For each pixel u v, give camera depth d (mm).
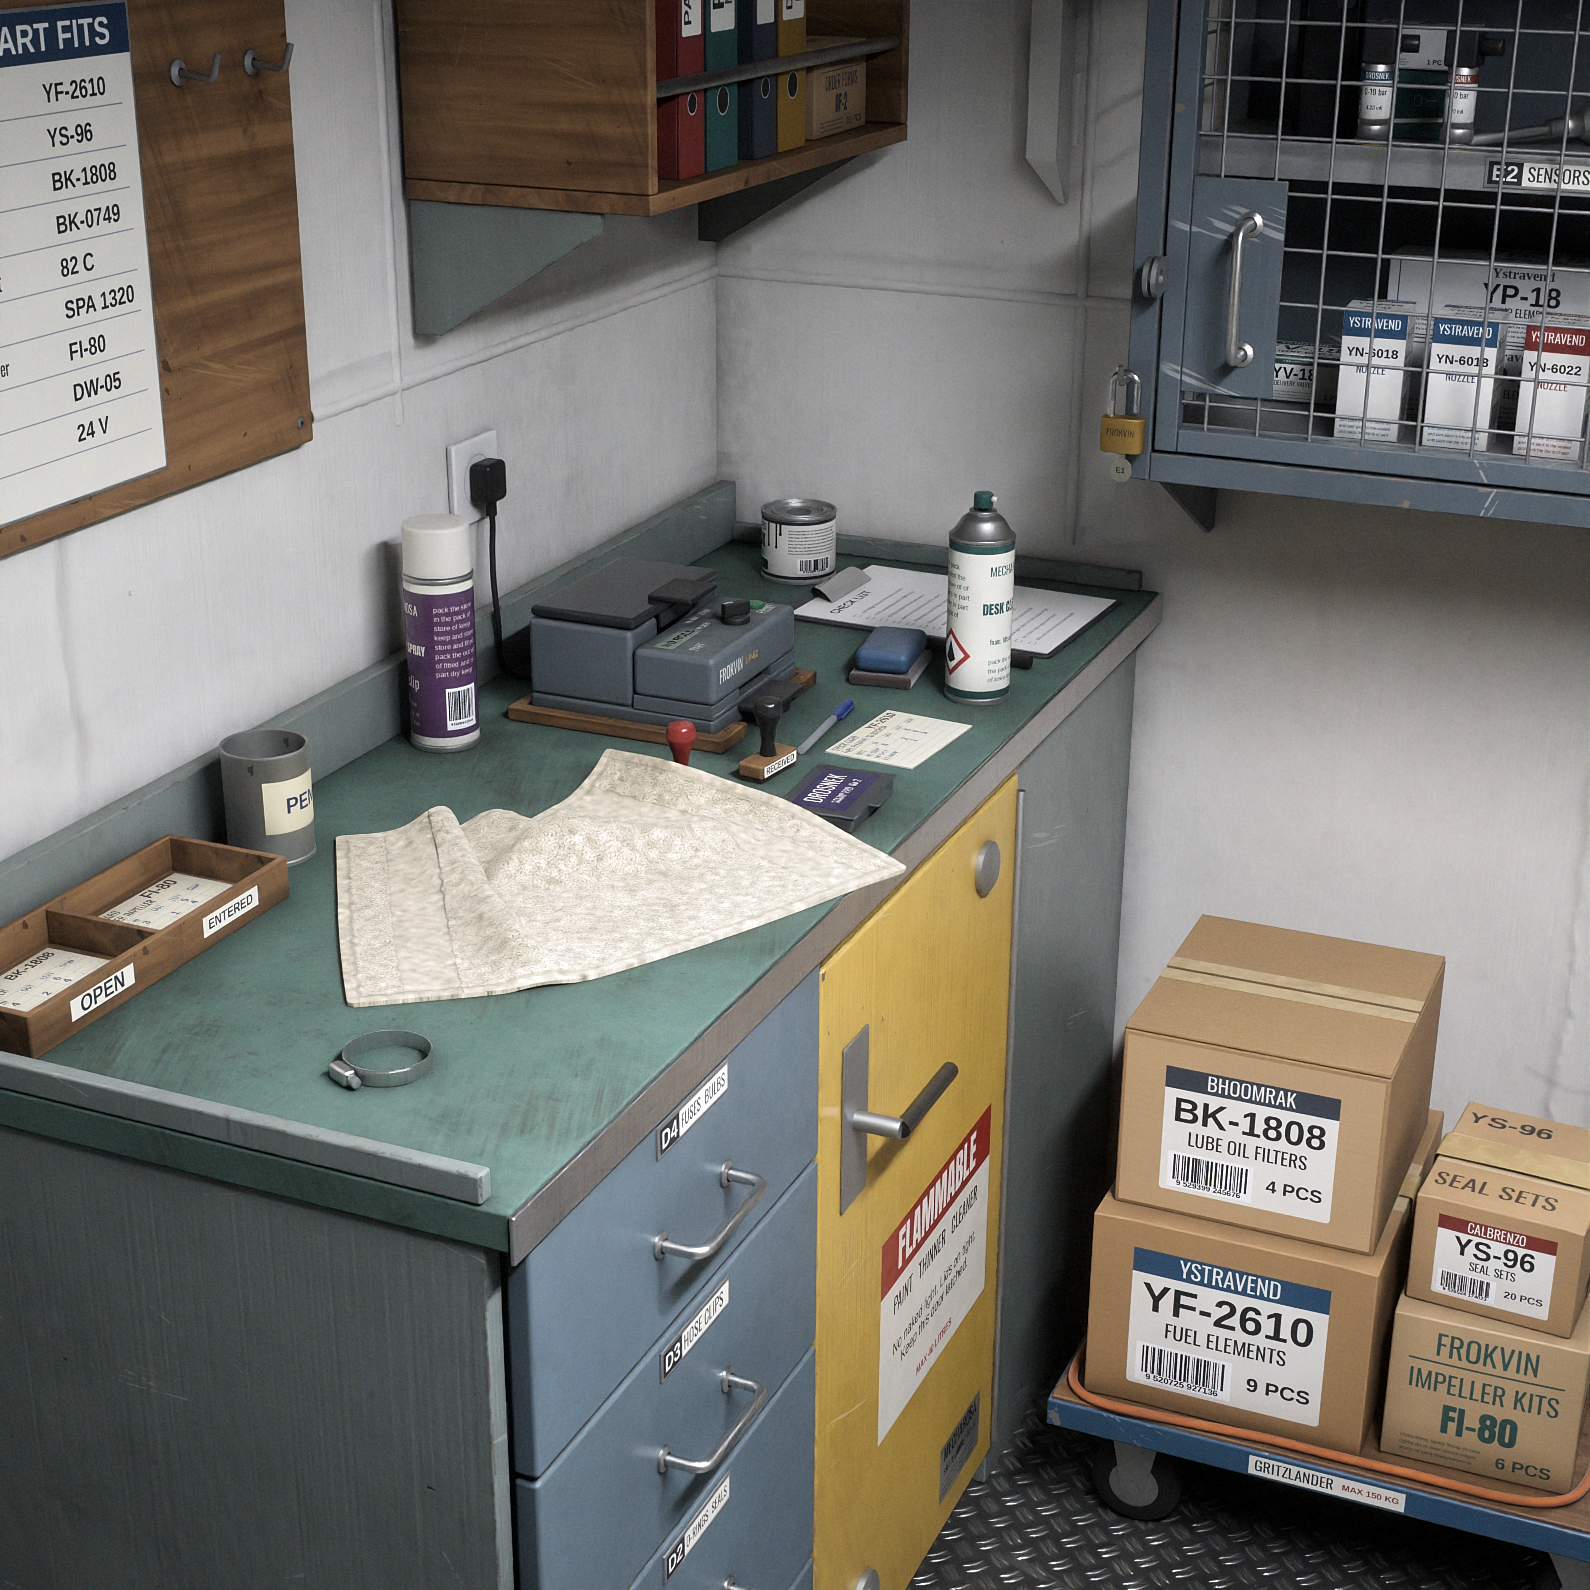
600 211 2165
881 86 2647
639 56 2102
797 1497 2122
